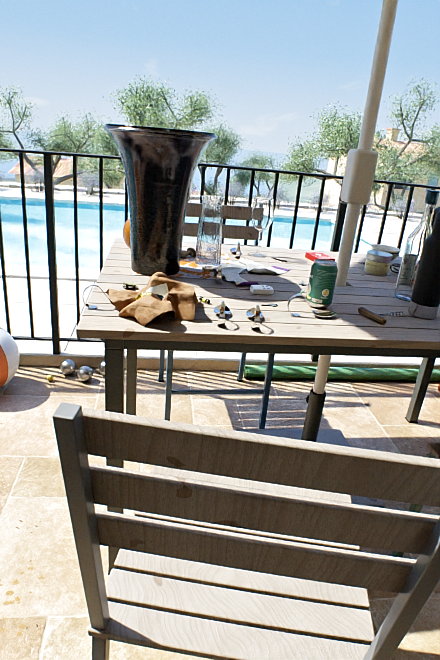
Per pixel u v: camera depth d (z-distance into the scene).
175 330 0.944
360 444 1.900
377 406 2.197
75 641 1.055
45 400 1.986
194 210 1.919
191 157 1.159
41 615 1.106
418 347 1.020
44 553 1.274
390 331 1.052
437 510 1.574
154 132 1.057
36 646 1.034
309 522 0.495
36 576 1.204
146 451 0.471
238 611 0.691
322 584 0.748
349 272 1.519
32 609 1.117
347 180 1.274
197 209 1.920
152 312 0.930
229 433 0.450
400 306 1.236
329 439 1.807
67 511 1.426
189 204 1.909
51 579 1.201
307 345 1.027
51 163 1.917
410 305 1.173
